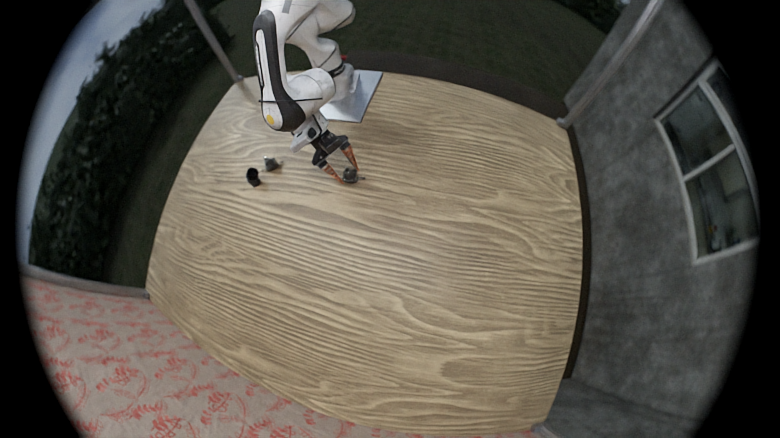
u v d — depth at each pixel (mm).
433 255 578
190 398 251
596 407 526
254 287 561
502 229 592
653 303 566
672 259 474
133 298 435
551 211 604
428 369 494
